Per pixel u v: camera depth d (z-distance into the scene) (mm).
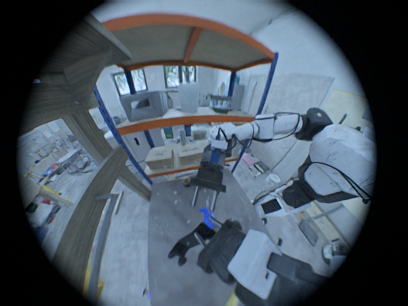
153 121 302
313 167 174
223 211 380
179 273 174
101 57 57
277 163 1356
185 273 175
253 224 309
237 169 1615
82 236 58
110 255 444
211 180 220
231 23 659
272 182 1158
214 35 162
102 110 196
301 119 198
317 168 159
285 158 1174
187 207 402
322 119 138
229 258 75
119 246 553
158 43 190
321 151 140
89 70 60
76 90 67
